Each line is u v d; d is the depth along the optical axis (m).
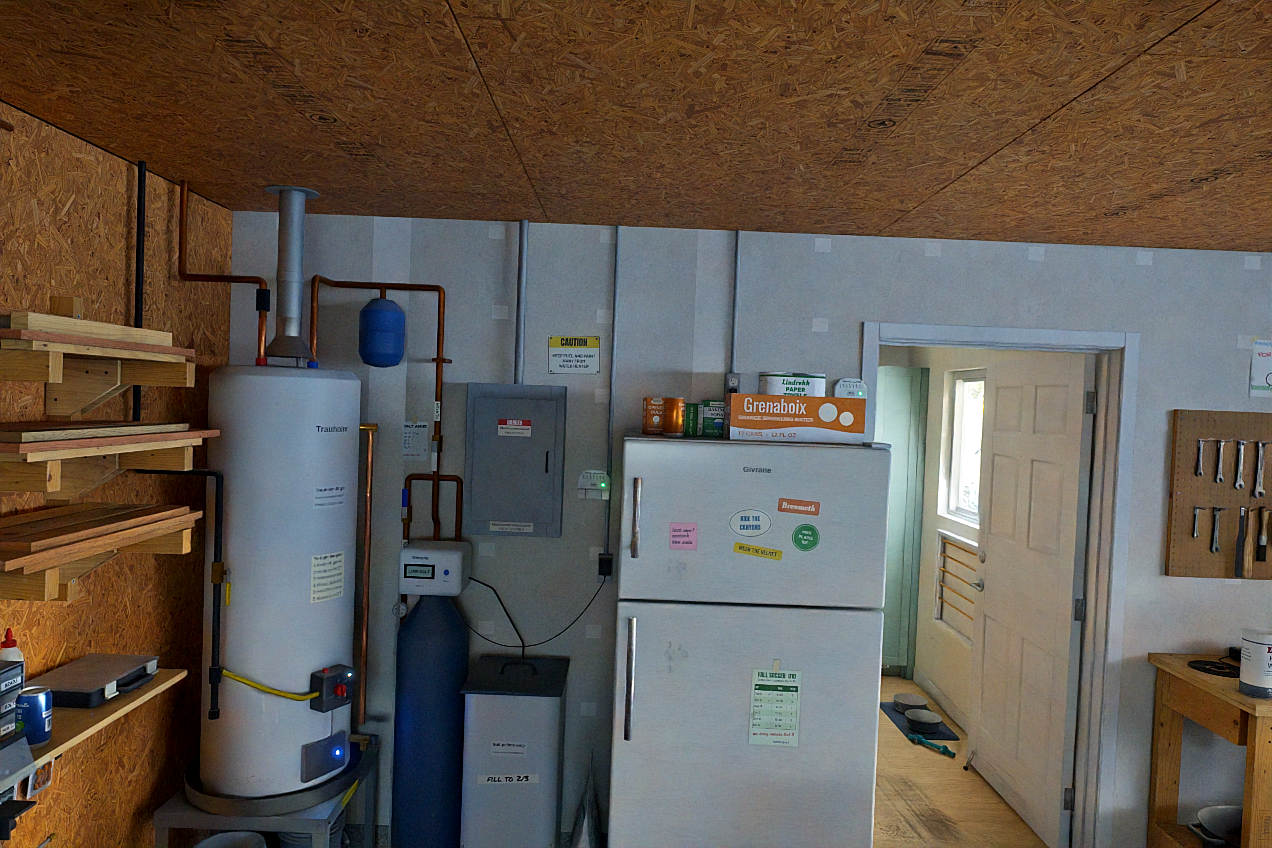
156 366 2.150
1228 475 3.115
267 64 1.679
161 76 1.767
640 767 2.345
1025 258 3.114
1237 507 3.119
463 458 3.129
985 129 1.896
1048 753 3.451
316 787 2.684
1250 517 3.076
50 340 1.679
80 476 2.145
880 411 5.441
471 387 3.027
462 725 2.902
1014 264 3.115
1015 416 3.856
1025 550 3.704
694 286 3.114
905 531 5.465
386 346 2.957
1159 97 1.667
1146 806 3.176
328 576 2.672
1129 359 3.111
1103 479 3.200
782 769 2.347
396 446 3.127
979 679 4.125
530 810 2.733
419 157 2.303
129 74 1.762
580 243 3.108
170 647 2.786
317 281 2.847
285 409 2.560
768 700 2.339
